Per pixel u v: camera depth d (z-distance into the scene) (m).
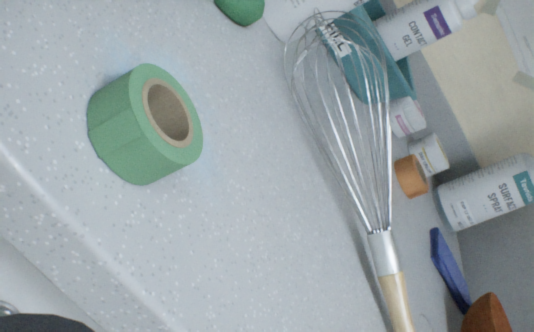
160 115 0.261
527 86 0.798
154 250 0.240
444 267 0.664
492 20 0.752
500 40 0.766
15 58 0.212
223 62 0.376
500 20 0.748
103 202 0.225
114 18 0.283
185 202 0.274
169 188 0.268
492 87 0.810
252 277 0.300
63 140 0.219
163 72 0.253
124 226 0.230
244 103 0.379
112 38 0.275
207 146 0.314
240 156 0.343
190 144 0.249
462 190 0.785
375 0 0.695
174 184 0.273
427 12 0.609
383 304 0.456
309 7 0.466
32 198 0.200
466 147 0.853
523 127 0.840
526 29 0.749
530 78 0.790
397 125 0.737
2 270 0.268
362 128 0.617
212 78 0.352
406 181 0.659
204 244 0.274
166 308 0.232
